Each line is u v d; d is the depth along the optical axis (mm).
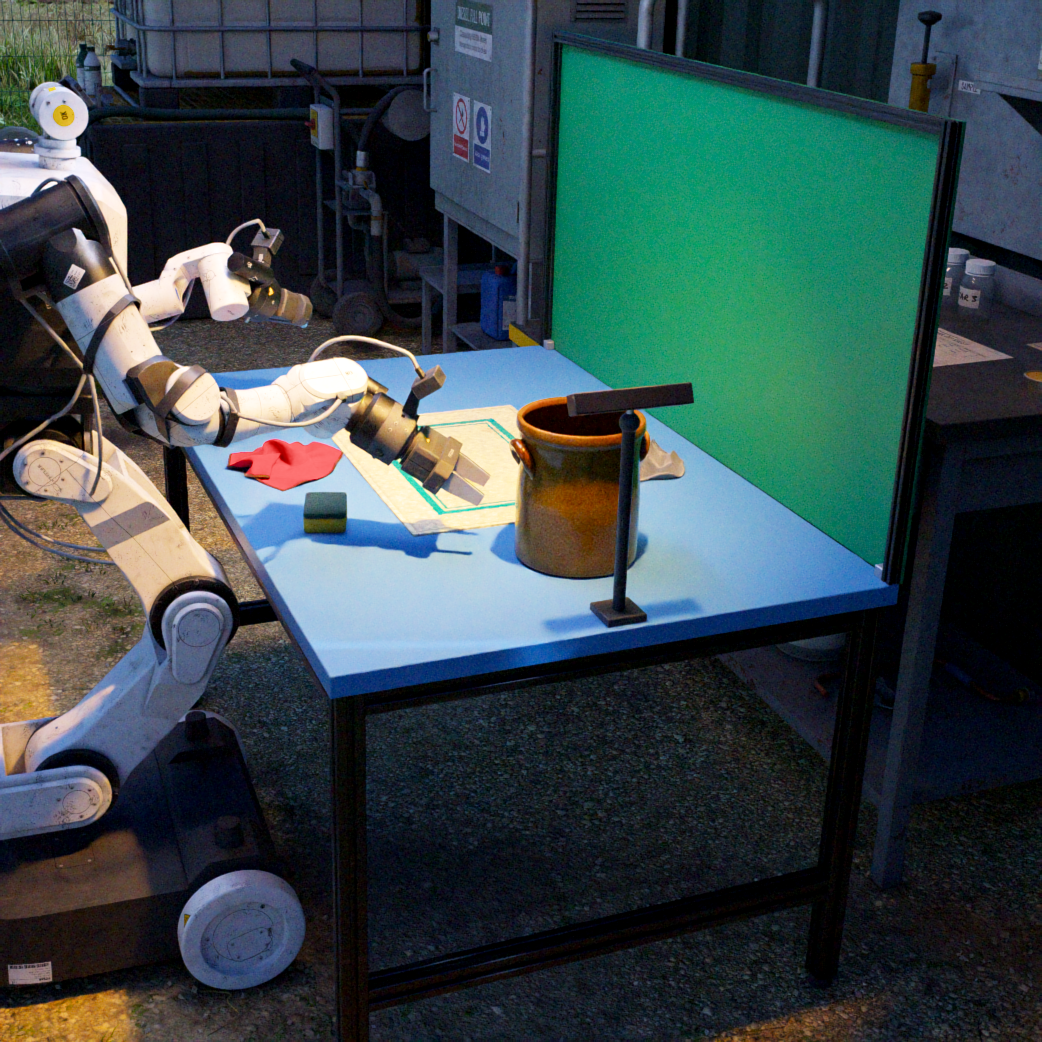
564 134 3117
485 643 2003
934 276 2041
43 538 2451
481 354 3246
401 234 6338
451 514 2401
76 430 2277
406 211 6297
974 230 3208
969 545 3403
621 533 2035
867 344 2218
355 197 5851
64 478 2237
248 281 2602
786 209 2376
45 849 2494
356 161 5601
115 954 2407
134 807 2615
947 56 3218
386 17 6146
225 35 5946
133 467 2400
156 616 2392
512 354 3253
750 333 2523
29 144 2320
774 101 2371
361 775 1990
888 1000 2467
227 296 2542
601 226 3006
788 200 2368
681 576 2218
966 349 2770
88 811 2441
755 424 2543
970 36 3150
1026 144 3027
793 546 2333
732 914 2351
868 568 2264
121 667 2501
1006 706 3034
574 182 3099
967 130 3193
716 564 2261
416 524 2359
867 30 3611
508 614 2085
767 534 2374
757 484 2561
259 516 2381
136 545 2352
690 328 2714
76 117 2089
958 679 3118
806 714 2981
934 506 2460
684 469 2608
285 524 2354
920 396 2104
